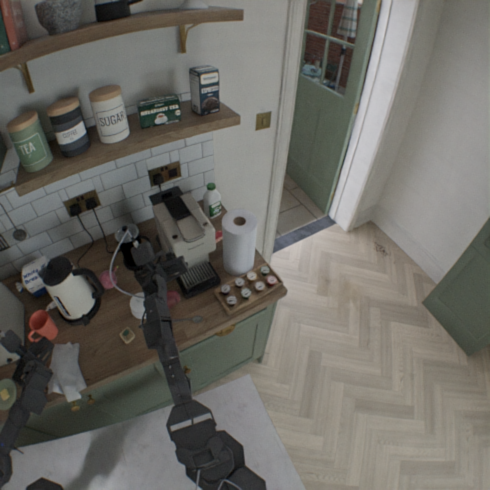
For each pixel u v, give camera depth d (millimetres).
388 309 2029
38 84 685
